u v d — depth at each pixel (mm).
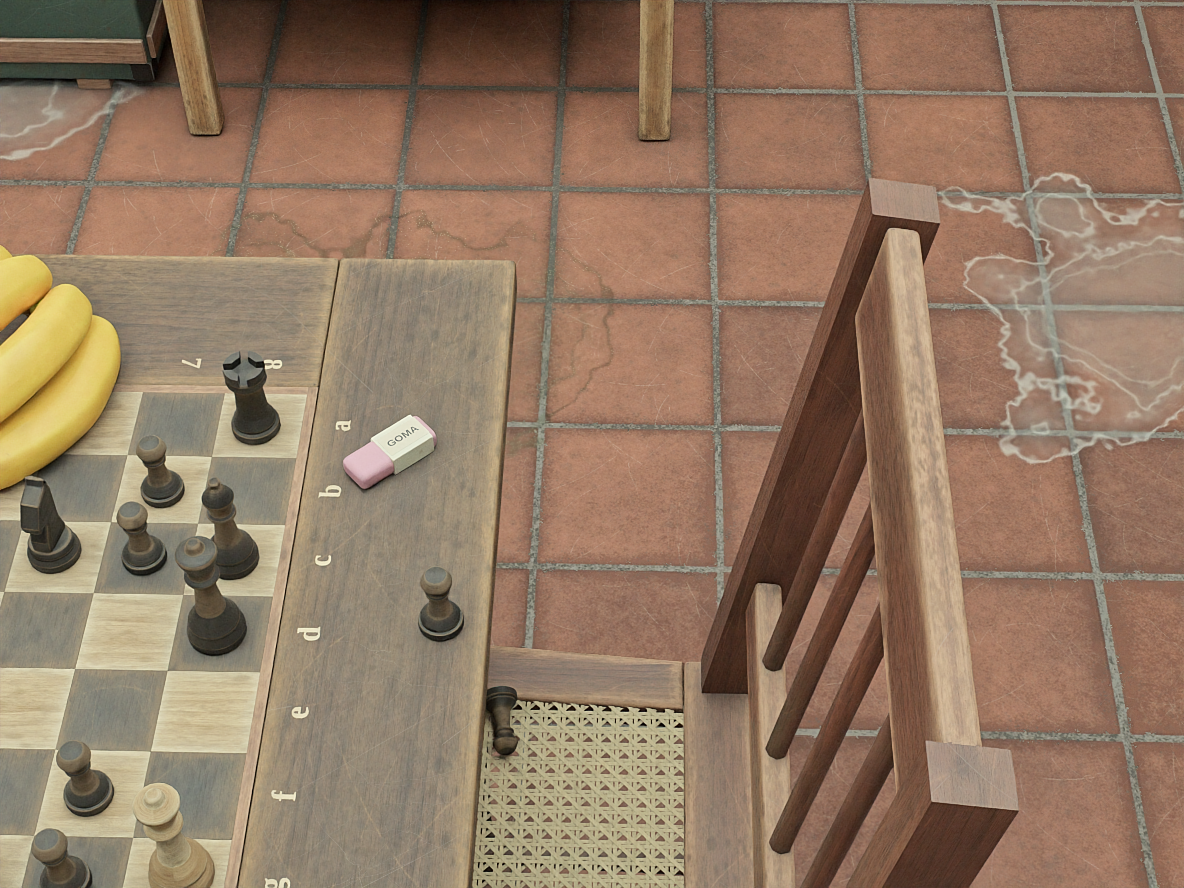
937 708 815
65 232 2365
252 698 1035
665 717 1355
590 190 2405
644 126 2444
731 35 2609
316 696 1035
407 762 1007
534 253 2331
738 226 2359
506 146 2462
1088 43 2589
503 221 2369
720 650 1321
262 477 1136
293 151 2460
